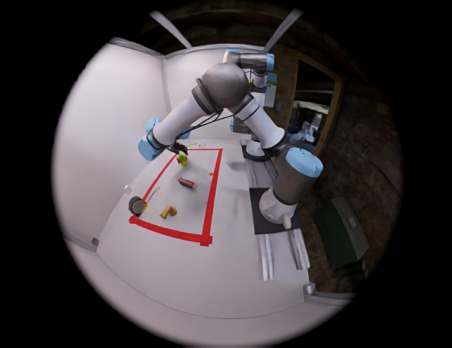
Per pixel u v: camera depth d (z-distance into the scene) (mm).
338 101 642
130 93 259
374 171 324
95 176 169
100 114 141
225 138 864
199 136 852
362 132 440
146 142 154
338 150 926
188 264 182
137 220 251
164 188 391
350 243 345
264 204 270
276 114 1003
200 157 599
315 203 1260
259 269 175
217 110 131
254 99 186
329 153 1129
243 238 253
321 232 826
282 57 507
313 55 346
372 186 345
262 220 264
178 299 95
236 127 505
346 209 636
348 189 736
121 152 313
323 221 850
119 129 273
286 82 713
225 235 260
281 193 211
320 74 649
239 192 394
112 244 141
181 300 95
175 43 385
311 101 2315
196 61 412
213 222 293
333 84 614
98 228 139
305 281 116
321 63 384
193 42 420
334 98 670
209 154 629
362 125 412
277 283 136
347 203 696
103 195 205
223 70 86
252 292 126
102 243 118
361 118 395
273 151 254
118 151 293
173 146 385
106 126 192
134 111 337
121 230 198
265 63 170
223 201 359
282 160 212
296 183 170
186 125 163
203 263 190
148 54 206
